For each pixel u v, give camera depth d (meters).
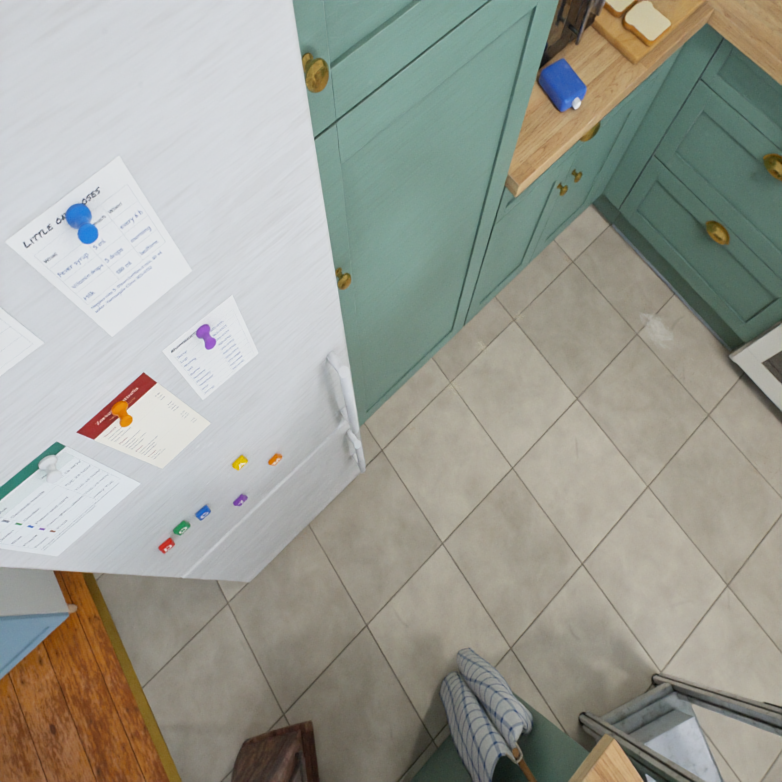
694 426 1.964
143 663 1.760
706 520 1.857
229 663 1.753
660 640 1.741
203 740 1.685
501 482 1.918
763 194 1.576
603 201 2.221
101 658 1.768
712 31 1.458
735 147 1.576
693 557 1.820
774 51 1.335
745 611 1.762
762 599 1.772
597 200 2.248
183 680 1.741
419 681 1.722
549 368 2.052
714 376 2.024
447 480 1.926
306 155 0.527
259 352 0.734
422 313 1.504
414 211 1.026
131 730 1.699
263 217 0.544
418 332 1.604
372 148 0.783
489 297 1.931
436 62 0.741
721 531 1.844
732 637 1.738
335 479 1.665
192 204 0.462
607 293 2.148
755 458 1.921
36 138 0.331
